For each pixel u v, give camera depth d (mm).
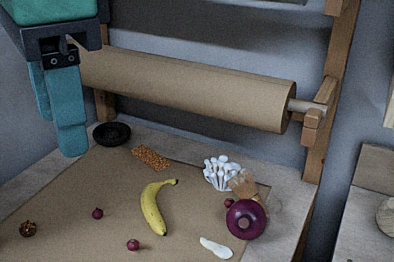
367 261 738
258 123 713
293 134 976
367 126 878
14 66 936
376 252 758
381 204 796
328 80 782
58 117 261
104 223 819
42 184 930
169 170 982
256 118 706
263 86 699
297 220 832
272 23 872
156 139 1110
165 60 793
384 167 877
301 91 914
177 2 960
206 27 954
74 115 266
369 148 873
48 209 854
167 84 770
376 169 888
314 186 932
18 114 983
